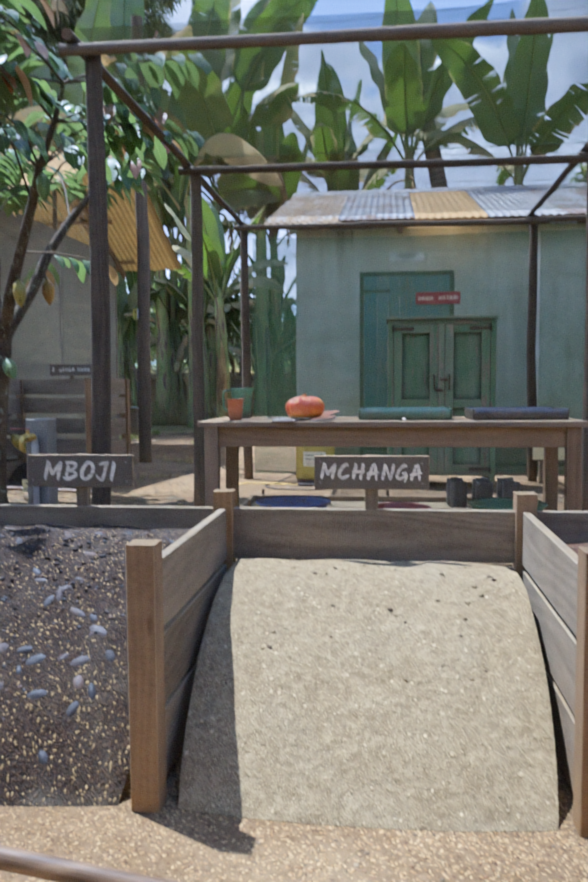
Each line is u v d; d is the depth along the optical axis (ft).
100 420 11.555
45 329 31.406
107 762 5.669
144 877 4.023
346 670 6.202
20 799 5.509
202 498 18.045
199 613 6.790
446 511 7.708
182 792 5.507
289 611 6.788
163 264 40.376
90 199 11.396
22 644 6.435
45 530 7.861
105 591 6.830
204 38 10.848
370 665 6.206
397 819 5.211
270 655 6.379
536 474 23.419
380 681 6.061
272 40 10.732
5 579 7.040
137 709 5.341
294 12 49.674
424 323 21.924
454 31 10.470
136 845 5.001
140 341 29.769
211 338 56.539
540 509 11.747
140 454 30.081
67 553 7.309
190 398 51.858
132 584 5.282
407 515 7.755
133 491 21.663
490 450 21.956
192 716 5.967
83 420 25.127
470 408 11.843
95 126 11.298
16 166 21.670
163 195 55.151
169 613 5.853
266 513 7.917
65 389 25.123
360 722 5.787
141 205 29.407
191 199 17.635
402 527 7.769
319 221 27.175
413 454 22.352
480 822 5.170
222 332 44.502
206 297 54.851
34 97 14.103
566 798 5.534
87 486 8.062
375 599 6.852
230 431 11.708
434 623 6.549
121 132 16.170
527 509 7.556
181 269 43.689
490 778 5.395
